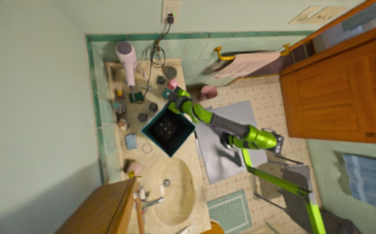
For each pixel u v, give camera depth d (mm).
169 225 860
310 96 1832
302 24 794
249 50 995
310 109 1840
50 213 269
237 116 1064
